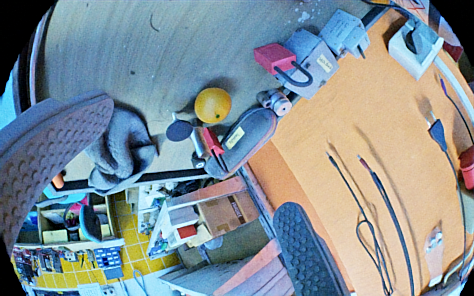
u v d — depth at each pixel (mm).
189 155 321
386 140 205
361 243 235
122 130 153
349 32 132
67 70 60
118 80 118
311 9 125
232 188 641
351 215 264
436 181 123
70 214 800
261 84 239
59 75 55
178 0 78
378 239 216
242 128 276
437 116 108
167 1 73
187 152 308
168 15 88
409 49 96
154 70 137
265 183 694
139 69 124
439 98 93
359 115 239
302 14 133
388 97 187
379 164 220
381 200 218
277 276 506
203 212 519
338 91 261
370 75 203
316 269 54
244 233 773
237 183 675
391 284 166
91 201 681
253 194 689
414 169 164
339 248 279
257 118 261
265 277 483
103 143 144
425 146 142
